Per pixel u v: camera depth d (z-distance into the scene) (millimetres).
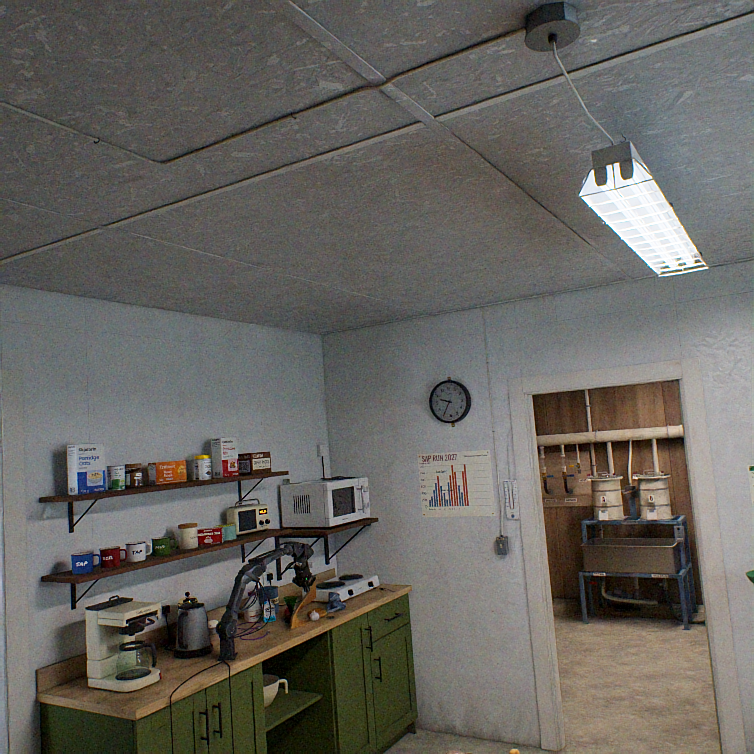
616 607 6790
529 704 4086
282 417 4483
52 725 2848
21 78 1421
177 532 3631
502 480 4234
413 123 1753
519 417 4186
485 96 1644
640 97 1709
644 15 1366
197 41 1340
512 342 4243
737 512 3589
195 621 3250
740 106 1801
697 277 3738
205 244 2632
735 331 3633
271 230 2524
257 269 3027
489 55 1468
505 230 2745
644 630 6167
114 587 3268
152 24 1277
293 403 4598
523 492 4152
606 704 4596
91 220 2280
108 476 3162
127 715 2610
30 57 1351
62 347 3178
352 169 2021
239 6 1244
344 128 1755
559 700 4046
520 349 4216
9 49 1320
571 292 4076
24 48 1321
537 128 1840
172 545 3593
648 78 1617
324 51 1406
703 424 3678
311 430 4734
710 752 3830
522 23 1362
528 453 4149
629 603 6723
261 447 4275
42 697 2865
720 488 3634
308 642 3770
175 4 1226
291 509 4272
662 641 5821
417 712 4375
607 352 3956
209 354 3982
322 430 4844
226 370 4087
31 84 1446
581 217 2650
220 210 2277
